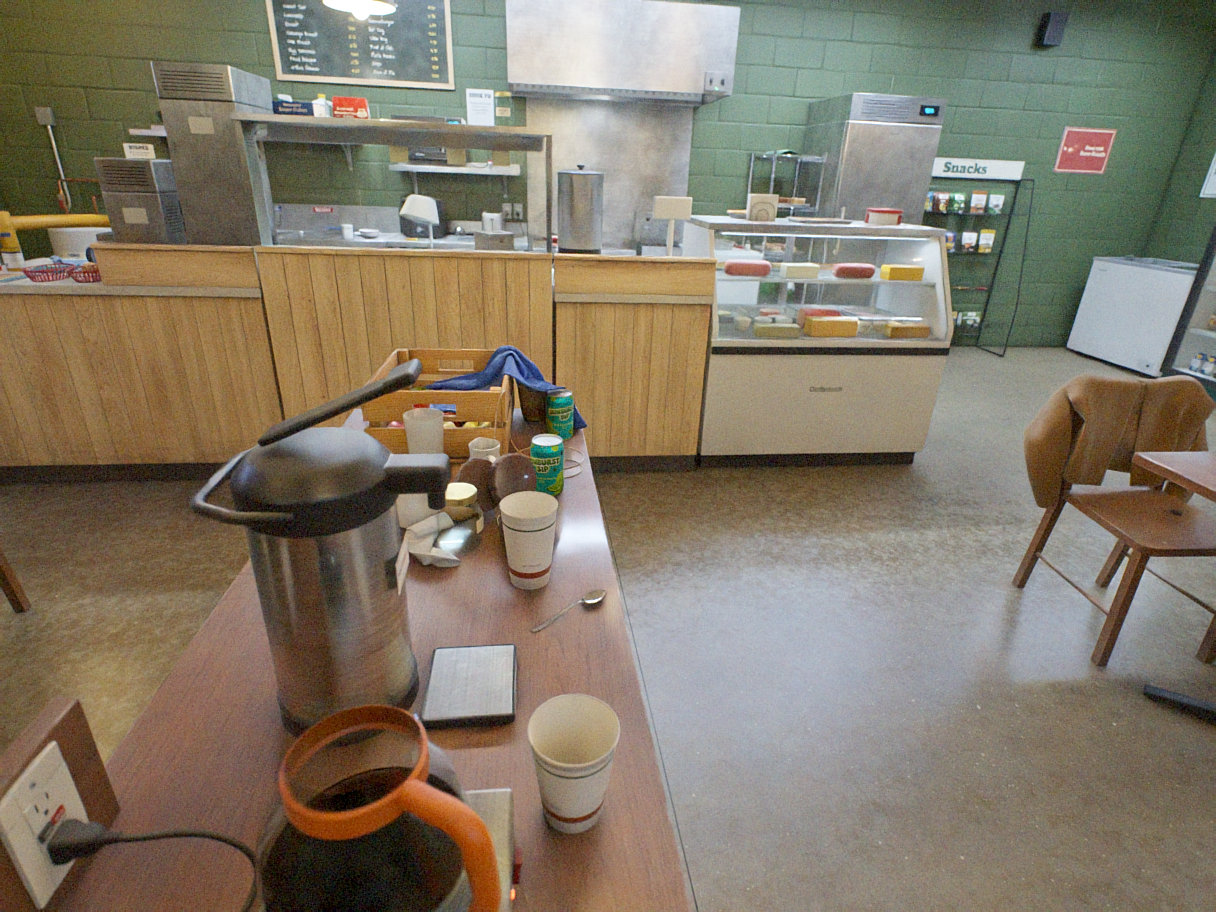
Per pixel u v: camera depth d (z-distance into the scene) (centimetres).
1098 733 188.1
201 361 291.2
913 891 144.0
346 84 485.9
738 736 182.0
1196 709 193.7
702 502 311.5
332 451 66.1
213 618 93.5
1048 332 641.6
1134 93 560.4
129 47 460.8
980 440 401.8
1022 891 144.9
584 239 307.4
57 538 261.3
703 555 268.0
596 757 68.6
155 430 300.9
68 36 454.1
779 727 185.6
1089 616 239.7
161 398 295.4
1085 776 174.1
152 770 70.1
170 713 77.3
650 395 324.6
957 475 351.9
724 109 525.0
